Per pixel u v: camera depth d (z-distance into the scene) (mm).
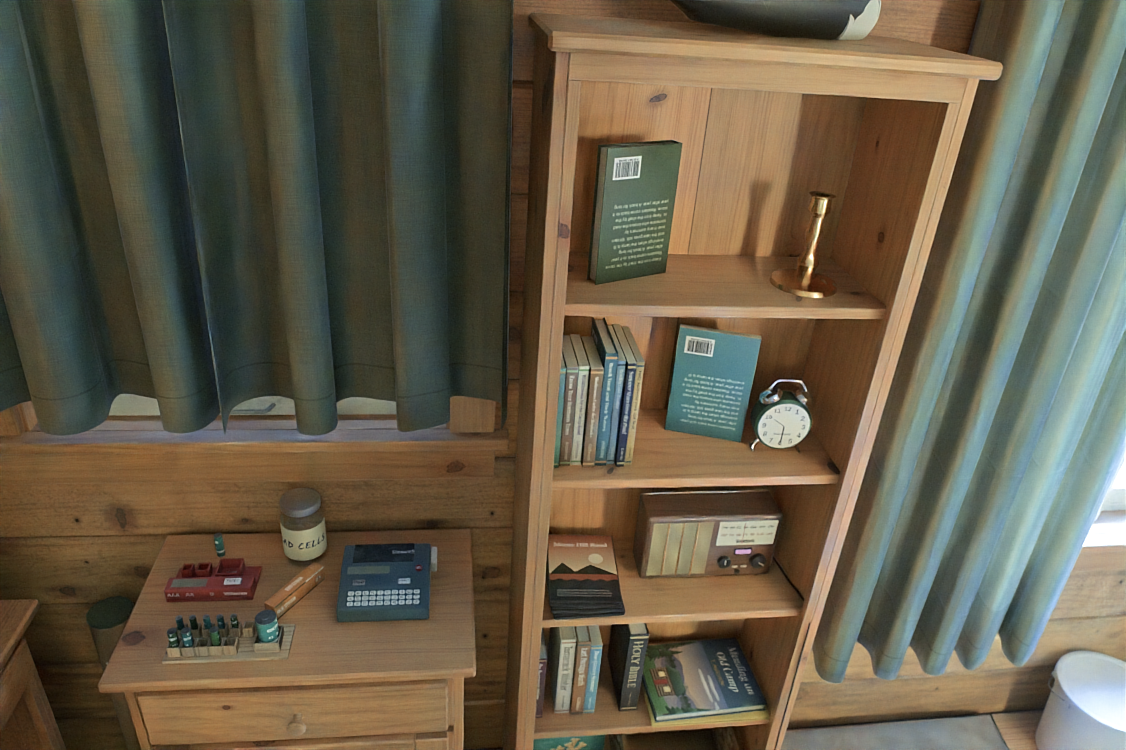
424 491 1617
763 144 1325
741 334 1374
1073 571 1957
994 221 1295
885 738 2036
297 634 1367
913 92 1048
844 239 1388
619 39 947
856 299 1267
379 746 1410
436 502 1634
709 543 1546
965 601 1713
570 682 1624
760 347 1513
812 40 1093
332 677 1297
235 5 1145
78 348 1259
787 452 1443
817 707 2110
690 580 1590
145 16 1063
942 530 1601
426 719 1390
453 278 1384
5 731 1476
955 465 1535
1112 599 2054
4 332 1311
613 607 1488
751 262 1386
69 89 1170
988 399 1460
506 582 1762
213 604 1413
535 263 1203
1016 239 1366
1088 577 1999
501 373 1354
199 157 1198
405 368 1321
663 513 1515
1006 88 1200
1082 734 1974
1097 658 2103
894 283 1199
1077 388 1500
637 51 955
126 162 1107
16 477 1470
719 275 1319
